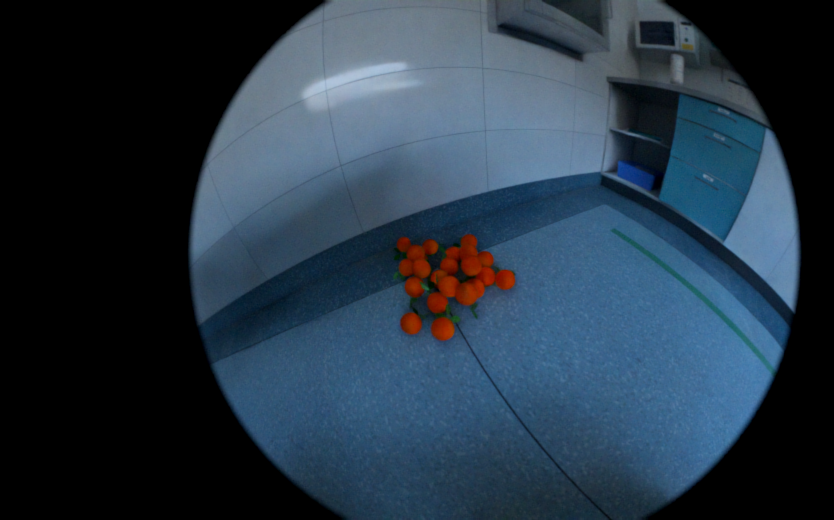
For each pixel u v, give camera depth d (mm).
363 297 589
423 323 522
